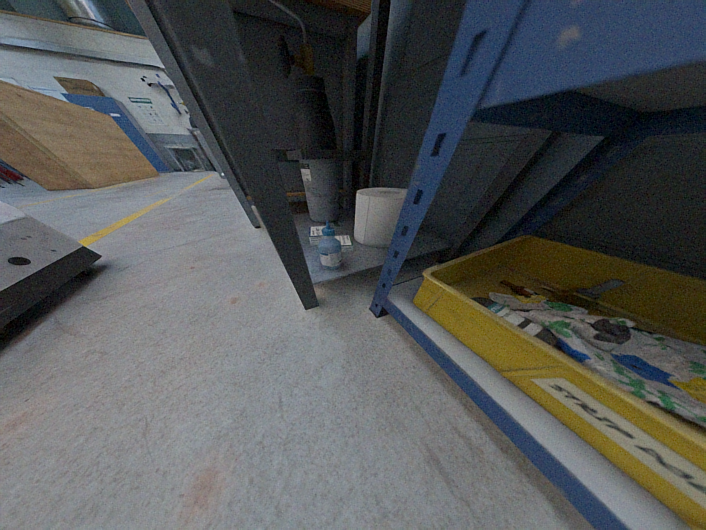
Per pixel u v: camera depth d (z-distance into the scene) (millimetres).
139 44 3413
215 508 181
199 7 90
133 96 3824
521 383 184
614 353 194
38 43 3008
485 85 95
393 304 304
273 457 212
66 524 174
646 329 254
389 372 296
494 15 82
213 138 587
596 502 130
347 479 198
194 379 288
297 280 310
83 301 447
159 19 418
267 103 599
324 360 314
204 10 91
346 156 520
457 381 224
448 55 417
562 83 74
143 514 178
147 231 879
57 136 1965
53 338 355
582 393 138
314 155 482
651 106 200
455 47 98
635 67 61
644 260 292
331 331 367
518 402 182
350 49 559
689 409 143
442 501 185
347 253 483
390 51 533
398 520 175
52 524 174
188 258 639
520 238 338
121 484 195
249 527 172
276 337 355
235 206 1337
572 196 311
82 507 182
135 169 3086
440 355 235
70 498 187
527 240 354
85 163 2164
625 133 245
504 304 288
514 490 191
